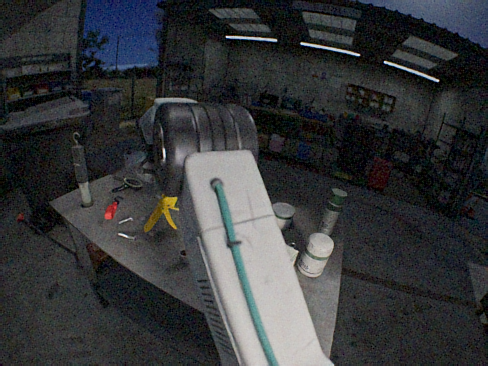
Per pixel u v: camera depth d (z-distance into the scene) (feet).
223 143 0.735
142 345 3.367
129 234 2.451
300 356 0.530
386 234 7.951
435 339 3.604
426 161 12.979
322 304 1.945
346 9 8.452
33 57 5.687
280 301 0.587
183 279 2.035
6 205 5.651
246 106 13.198
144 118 1.525
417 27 7.301
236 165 0.726
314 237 2.203
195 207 0.624
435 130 14.171
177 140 0.655
